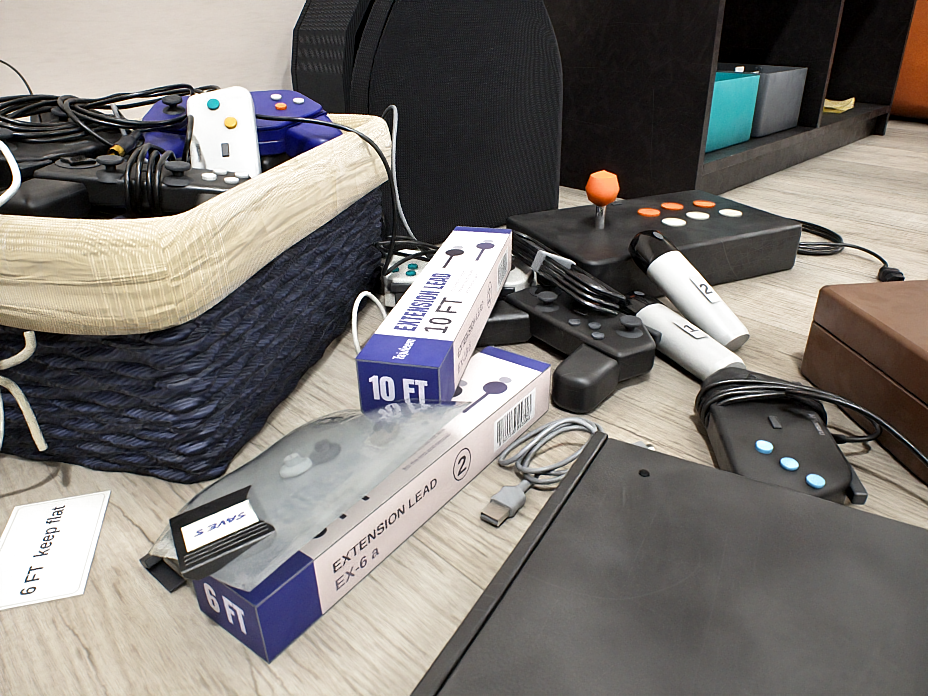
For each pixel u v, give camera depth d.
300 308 0.496
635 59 0.901
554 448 0.436
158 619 0.316
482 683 0.231
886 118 1.439
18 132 0.449
